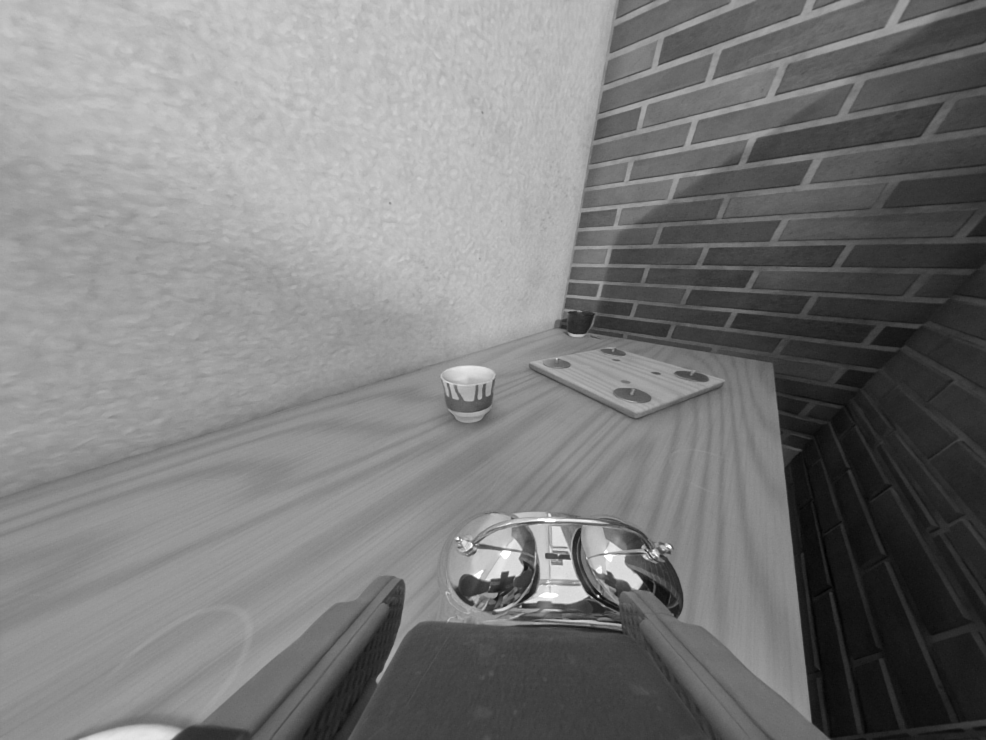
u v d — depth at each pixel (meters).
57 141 0.243
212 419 0.403
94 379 0.310
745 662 0.175
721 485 0.315
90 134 0.252
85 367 0.302
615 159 0.775
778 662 0.175
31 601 0.202
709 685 0.060
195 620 0.193
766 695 0.058
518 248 0.744
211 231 0.330
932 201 0.511
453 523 0.266
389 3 0.364
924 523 0.361
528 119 0.600
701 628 0.080
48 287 0.267
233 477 0.319
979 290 0.475
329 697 0.058
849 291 0.615
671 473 0.332
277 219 0.368
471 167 0.546
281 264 0.390
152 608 0.199
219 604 0.202
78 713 0.153
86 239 0.272
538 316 0.961
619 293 0.918
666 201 0.746
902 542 0.376
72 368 0.296
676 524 0.267
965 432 0.372
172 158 0.289
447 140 0.490
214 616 0.195
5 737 0.145
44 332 0.275
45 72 0.228
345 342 0.501
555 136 0.679
